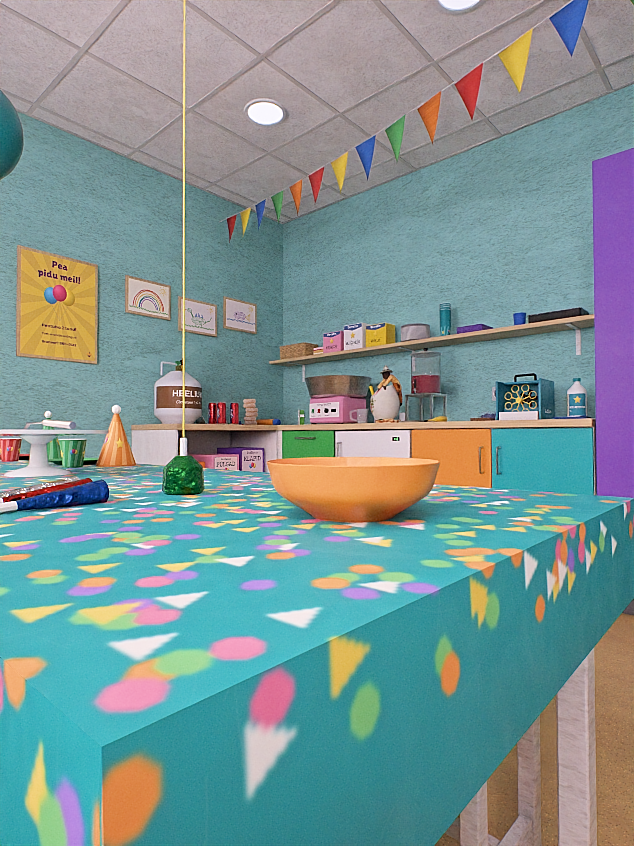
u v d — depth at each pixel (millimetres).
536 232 2988
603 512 579
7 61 2497
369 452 3086
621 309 2199
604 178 2250
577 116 2846
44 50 2426
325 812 212
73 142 3103
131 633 230
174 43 2386
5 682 201
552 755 1251
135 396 3378
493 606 347
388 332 3506
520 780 868
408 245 3572
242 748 183
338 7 2187
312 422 3564
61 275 3024
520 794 867
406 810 255
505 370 3100
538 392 2833
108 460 1462
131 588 297
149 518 547
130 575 325
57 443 1856
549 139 2945
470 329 3046
